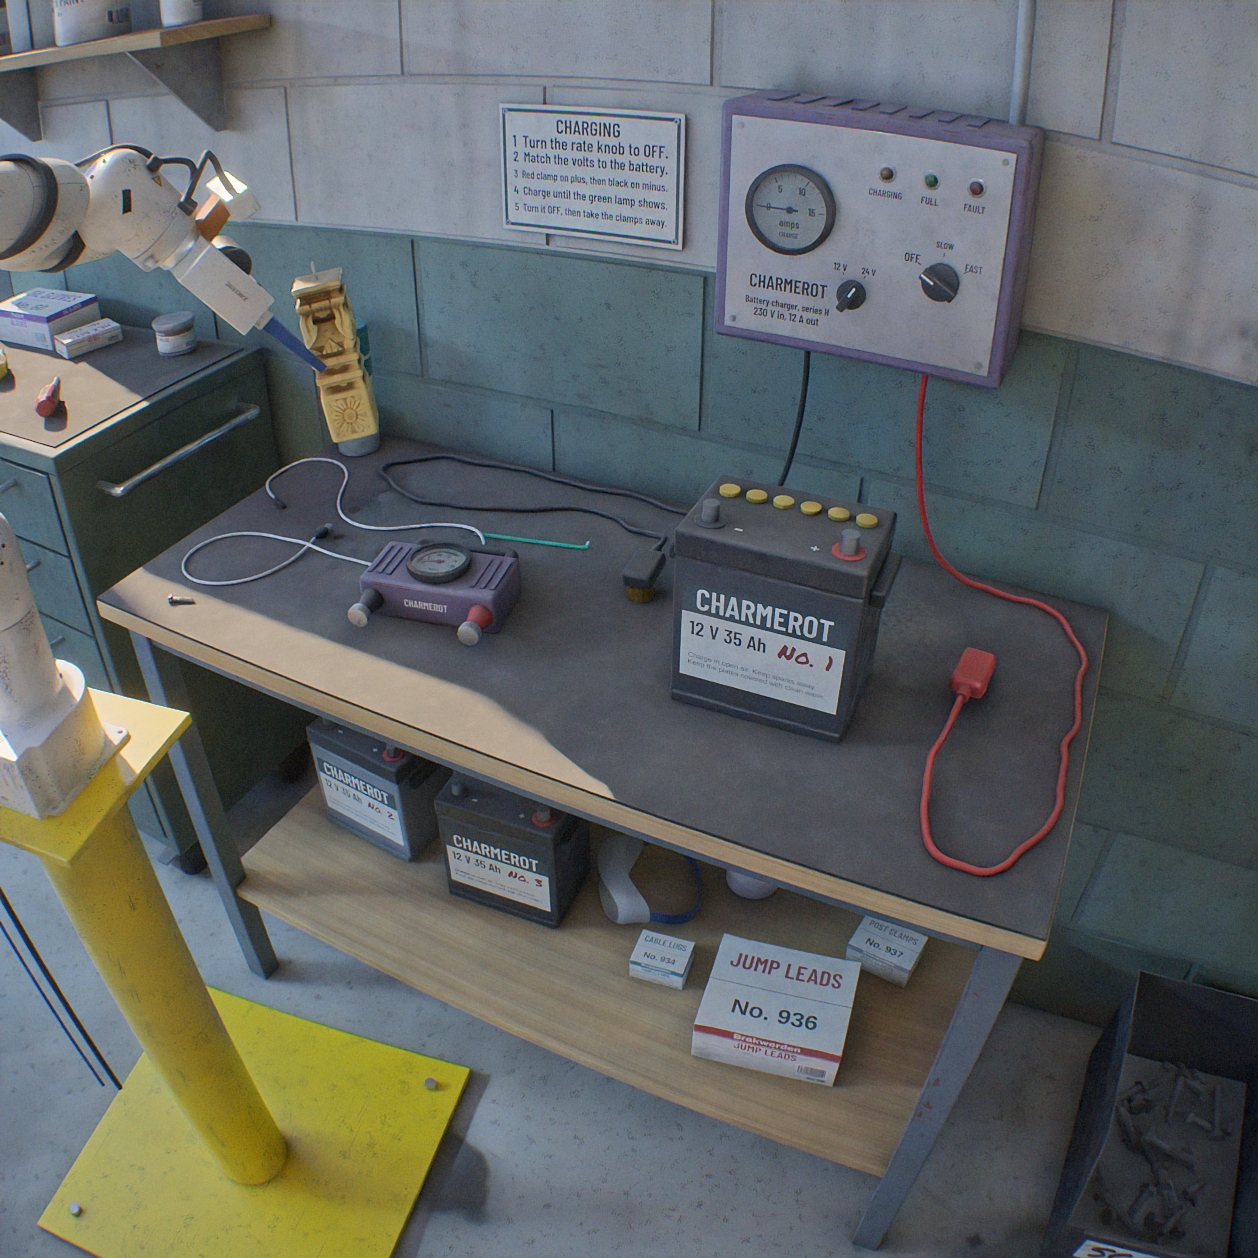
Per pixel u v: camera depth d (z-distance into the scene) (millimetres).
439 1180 1386
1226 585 1145
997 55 976
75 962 1671
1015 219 926
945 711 1073
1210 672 1208
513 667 1133
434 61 1270
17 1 1527
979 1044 962
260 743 1894
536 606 1231
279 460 1788
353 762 1560
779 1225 1329
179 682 1353
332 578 1278
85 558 1413
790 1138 1222
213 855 1512
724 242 1076
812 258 1040
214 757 1781
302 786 2095
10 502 1429
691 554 990
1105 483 1162
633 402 1407
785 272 1061
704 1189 1384
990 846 911
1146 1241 1210
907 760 1010
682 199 1221
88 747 902
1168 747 1288
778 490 1049
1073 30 924
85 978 1644
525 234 1347
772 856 913
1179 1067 1443
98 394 1487
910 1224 1316
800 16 1048
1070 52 938
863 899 886
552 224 1315
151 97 1506
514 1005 1401
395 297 1496
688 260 1266
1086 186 1005
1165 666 1236
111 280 1766
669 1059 1329
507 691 1099
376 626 1194
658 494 1465
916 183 951
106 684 1549
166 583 1266
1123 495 1158
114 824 957
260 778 1916
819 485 1343
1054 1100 1477
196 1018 1130
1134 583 1205
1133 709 1287
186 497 1577
